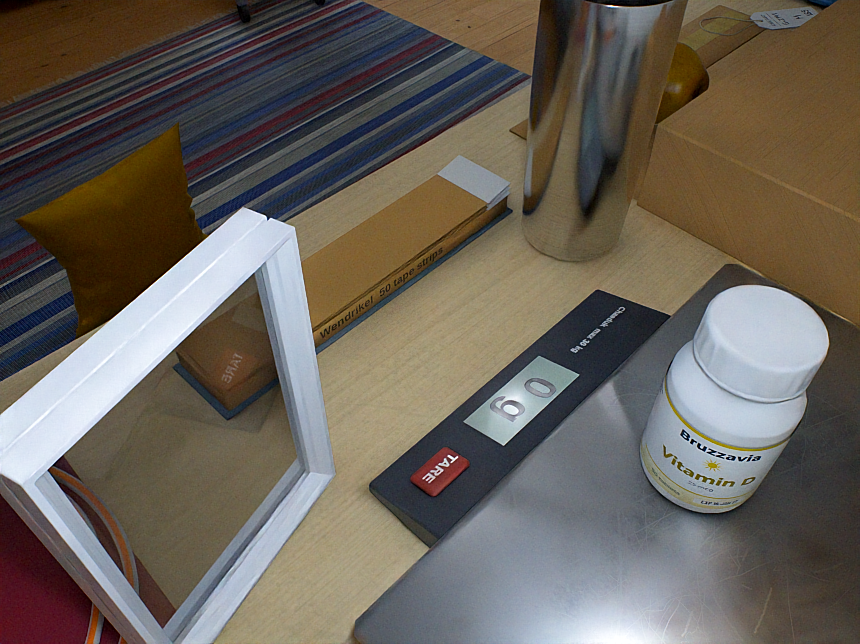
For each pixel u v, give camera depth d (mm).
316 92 2277
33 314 1640
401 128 2142
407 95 2264
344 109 2211
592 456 336
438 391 411
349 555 346
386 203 524
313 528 355
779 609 289
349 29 2559
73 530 209
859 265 426
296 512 355
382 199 527
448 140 577
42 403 200
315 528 355
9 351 1567
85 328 1565
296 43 2491
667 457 302
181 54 2439
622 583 296
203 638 314
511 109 608
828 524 314
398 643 280
